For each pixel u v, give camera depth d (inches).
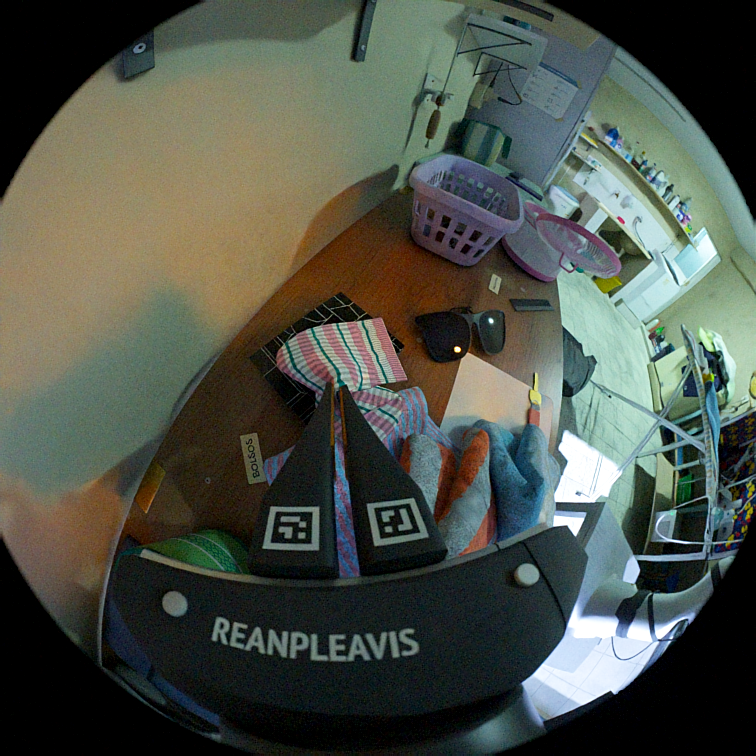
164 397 7.38
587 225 62.69
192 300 6.97
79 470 3.31
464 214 10.27
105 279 3.26
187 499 6.65
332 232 14.01
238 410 8.57
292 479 2.55
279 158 6.43
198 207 5.00
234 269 8.28
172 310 6.25
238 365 9.34
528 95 14.07
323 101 5.52
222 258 7.33
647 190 36.16
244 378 9.16
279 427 8.61
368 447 3.32
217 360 9.26
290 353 6.81
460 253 13.17
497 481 6.29
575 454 41.87
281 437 8.46
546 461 8.53
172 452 7.26
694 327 46.58
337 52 3.38
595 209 55.92
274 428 8.56
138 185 2.71
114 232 2.86
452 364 10.96
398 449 6.83
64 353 2.57
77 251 2.04
